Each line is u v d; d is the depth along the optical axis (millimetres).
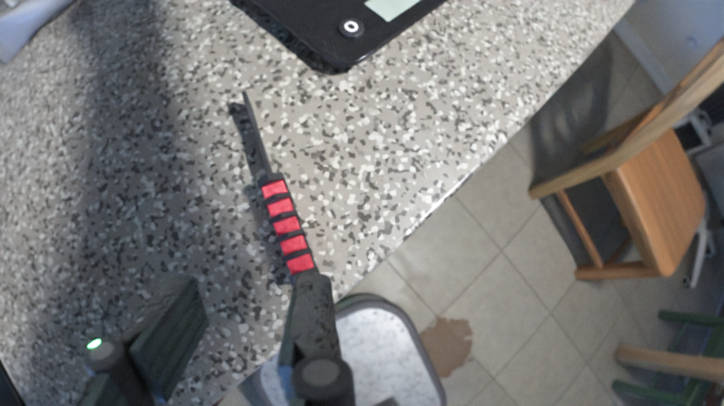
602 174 818
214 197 206
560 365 1087
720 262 1279
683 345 1153
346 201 213
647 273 785
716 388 658
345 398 69
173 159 208
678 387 1106
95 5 226
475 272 1126
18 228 184
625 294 1168
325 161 217
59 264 184
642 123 793
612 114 1334
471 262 1132
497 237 1157
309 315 94
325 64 230
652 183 759
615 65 1410
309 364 75
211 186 207
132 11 227
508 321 1104
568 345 1105
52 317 176
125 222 196
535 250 1162
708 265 1260
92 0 227
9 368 158
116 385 68
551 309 1126
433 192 219
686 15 985
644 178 755
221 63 224
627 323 1144
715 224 1040
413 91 232
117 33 222
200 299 119
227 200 206
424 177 221
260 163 213
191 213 202
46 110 204
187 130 212
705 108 1160
